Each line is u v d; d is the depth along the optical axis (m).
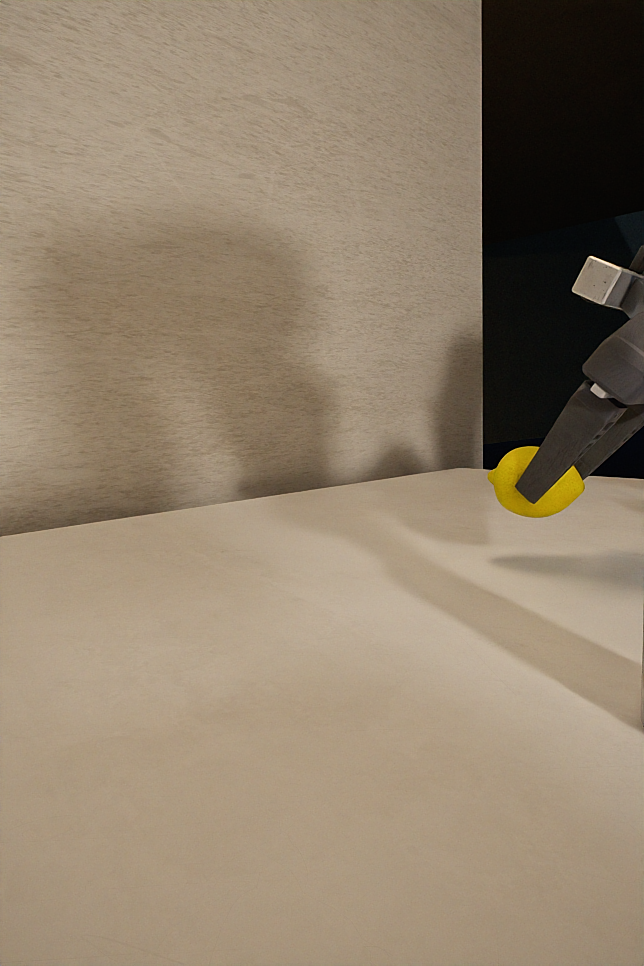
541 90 4.551
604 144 5.583
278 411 1.100
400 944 0.174
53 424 0.851
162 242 0.937
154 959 0.172
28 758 0.274
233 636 0.410
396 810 0.231
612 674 0.336
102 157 0.871
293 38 1.069
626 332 0.433
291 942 0.176
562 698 0.312
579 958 0.168
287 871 0.203
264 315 1.067
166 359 0.954
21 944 0.179
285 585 0.520
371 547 0.643
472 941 0.175
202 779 0.254
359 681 0.338
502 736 0.279
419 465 1.359
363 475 1.248
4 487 0.816
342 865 0.205
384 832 0.220
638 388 0.423
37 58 0.809
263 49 1.032
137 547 0.679
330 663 0.363
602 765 0.255
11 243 0.803
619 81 4.457
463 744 0.274
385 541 0.668
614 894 0.189
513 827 0.220
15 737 0.292
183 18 0.936
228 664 0.366
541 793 0.238
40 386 0.837
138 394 0.928
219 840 0.218
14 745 0.285
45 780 0.257
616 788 0.240
